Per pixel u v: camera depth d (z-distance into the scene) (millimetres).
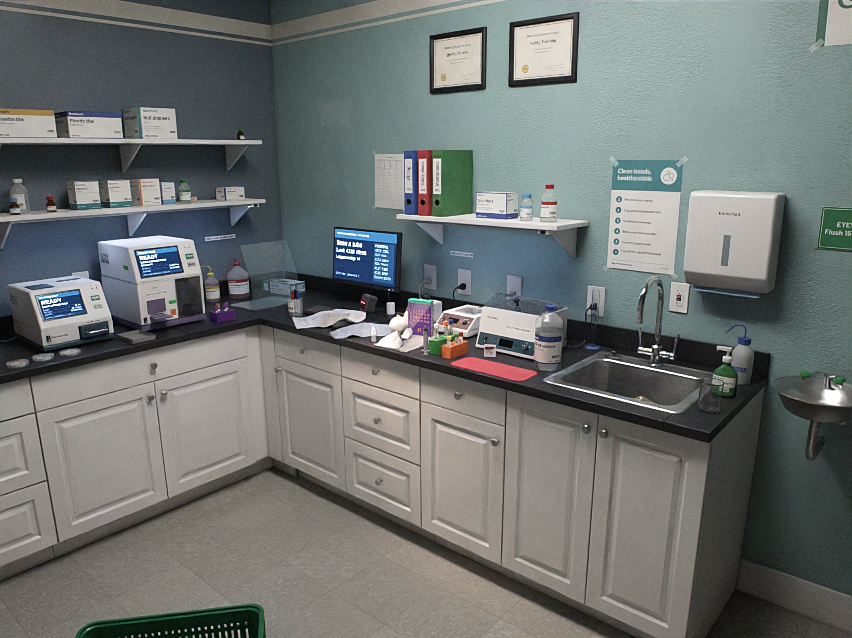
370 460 2938
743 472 2292
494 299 3068
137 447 2876
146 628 1965
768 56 2124
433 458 2665
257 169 3838
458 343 2592
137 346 2775
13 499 2504
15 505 2513
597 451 2140
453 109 3010
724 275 2235
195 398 3064
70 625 2350
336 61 3449
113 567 2700
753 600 2470
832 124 2043
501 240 2977
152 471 2950
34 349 2712
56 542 2659
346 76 3422
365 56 3306
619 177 2547
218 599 2505
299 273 3983
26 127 2683
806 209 2140
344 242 3434
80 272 3153
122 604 2470
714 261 2247
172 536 2931
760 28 2123
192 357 3017
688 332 2487
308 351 3073
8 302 2932
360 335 2882
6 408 2436
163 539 2907
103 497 2789
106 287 3121
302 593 2543
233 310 3194
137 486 2905
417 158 2923
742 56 2176
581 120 2607
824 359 2191
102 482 2776
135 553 2800
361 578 2636
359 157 3474
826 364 2189
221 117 3604
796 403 1985
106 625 1939
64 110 2982
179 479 3073
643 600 2132
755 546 2469
